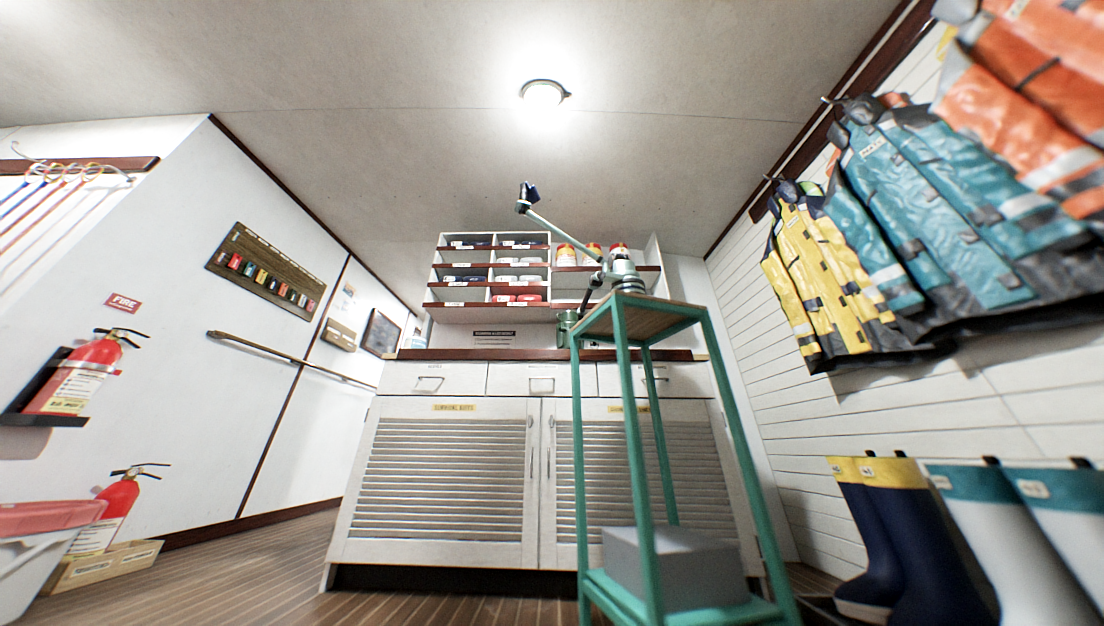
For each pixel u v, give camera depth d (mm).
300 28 1227
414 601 954
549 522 1054
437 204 2092
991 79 675
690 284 2116
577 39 1183
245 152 1709
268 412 1846
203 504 1502
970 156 738
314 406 2200
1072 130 583
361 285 2744
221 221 1589
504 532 1046
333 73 1373
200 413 1491
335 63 1336
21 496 989
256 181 1778
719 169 1582
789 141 1391
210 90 1447
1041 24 639
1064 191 570
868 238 938
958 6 757
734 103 1298
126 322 1234
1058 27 615
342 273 2491
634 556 694
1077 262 613
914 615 700
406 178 1899
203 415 1504
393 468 1167
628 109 1391
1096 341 616
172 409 1382
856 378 1106
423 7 1144
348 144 1698
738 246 1808
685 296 2069
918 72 914
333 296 2388
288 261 1973
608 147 1576
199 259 1490
